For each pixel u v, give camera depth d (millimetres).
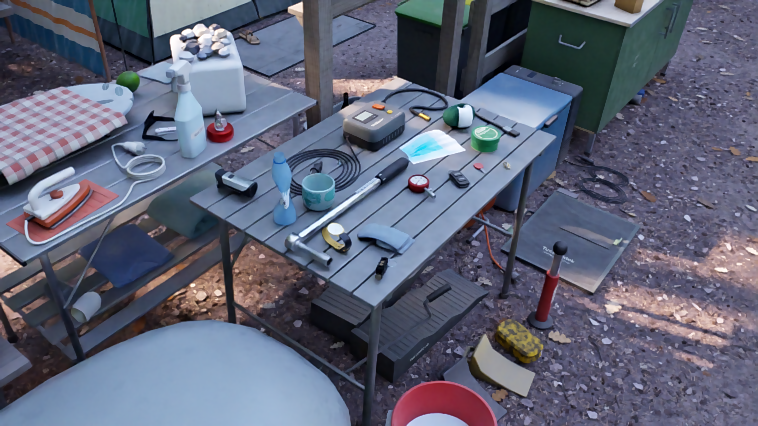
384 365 2104
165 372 1336
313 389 1394
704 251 2713
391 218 1678
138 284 2042
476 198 1761
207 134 1888
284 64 3932
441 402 1868
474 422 1838
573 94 2909
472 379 2107
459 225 1667
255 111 2045
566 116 2919
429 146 1946
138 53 3874
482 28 2880
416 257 1564
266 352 1449
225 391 1309
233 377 1341
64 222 1578
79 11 3382
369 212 1694
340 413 1437
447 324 2272
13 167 1622
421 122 2069
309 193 1644
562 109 2834
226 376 1341
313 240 1597
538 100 2838
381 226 1619
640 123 3539
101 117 1819
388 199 1742
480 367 2126
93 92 1935
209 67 1905
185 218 2217
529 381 2146
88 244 2153
